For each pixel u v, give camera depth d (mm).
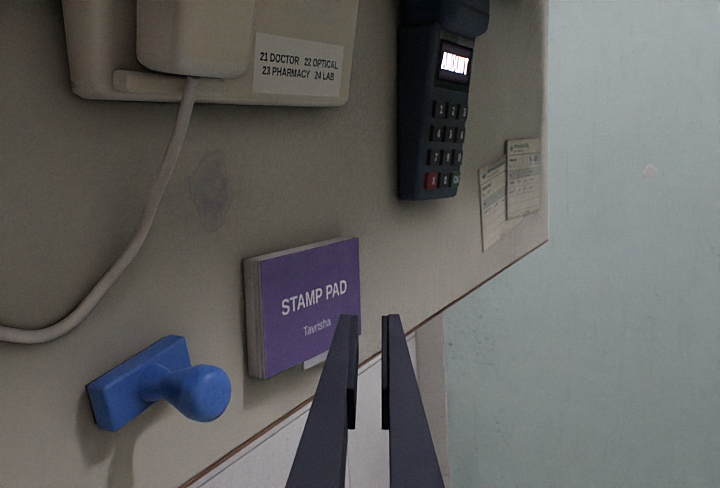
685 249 1828
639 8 1774
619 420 2009
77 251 327
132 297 354
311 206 479
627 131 1842
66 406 327
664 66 1770
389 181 569
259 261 414
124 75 302
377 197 554
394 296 586
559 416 2100
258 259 422
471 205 714
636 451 2003
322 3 420
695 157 1774
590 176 1912
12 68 297
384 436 2156
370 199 545
